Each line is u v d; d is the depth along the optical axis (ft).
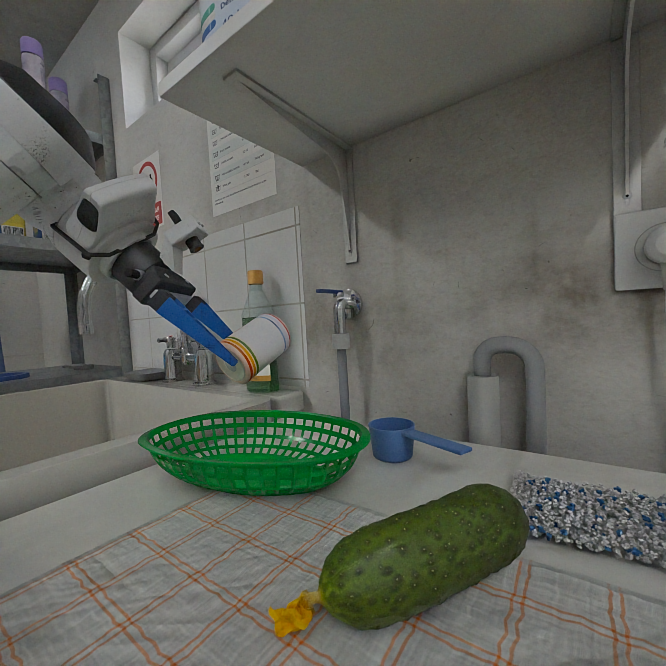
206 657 0.560
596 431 1.355
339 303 1.878
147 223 1.226
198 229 1.218
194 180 2.798
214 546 0.839
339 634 0.588
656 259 1.132
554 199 1.384
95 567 0.791
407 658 0.540
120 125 3.467
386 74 1.356
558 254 1.388
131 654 0.572
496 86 1.466
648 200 1.222
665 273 1.133
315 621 0.615
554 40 1.232
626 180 1.227
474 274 1.582
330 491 1.088
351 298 1.958
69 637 0.612
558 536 0.772
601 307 1.320
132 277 1.113
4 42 3.987
